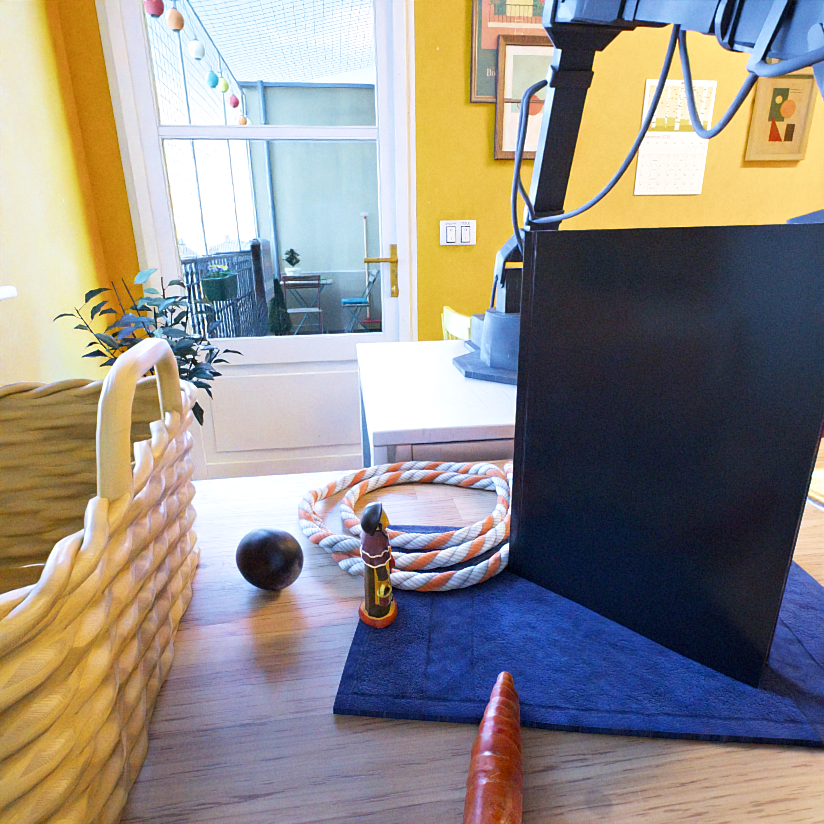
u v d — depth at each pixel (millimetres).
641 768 223
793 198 2326
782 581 236
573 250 267
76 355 1780
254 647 293
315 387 2309
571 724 239
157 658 242
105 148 1929
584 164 2166
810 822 201
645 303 248
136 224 2017
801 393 214
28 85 1584
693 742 234
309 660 283
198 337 1762
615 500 282
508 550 353
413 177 2096
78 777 163
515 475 325
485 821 182
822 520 413
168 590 275
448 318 1948
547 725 240
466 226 2173
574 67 585
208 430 2313
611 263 255
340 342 2256
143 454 220
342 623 310
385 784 218
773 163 2267
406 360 834
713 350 232
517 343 708
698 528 254
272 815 207
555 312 281
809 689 255
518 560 340
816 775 218
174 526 287
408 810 208
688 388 243
